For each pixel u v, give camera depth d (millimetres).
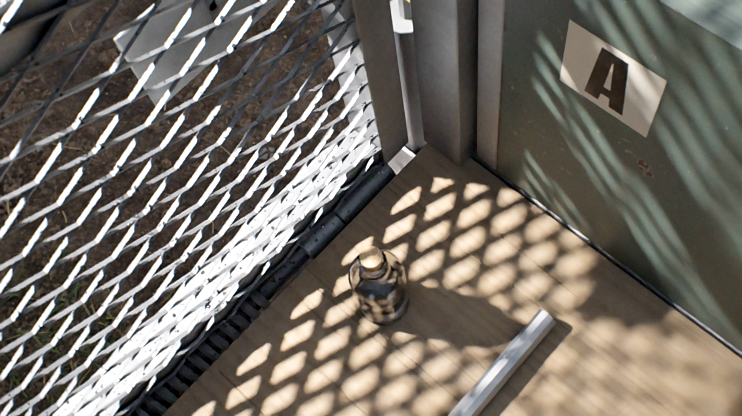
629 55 469
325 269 698
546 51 526
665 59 449
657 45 445
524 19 518
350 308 682
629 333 654
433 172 728
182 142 1392
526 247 691
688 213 546
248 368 668
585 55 498
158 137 1401
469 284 682
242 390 661
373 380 655
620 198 596
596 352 650
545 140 614
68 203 1361
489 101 630
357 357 664
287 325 680
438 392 647
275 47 1459
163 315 589
